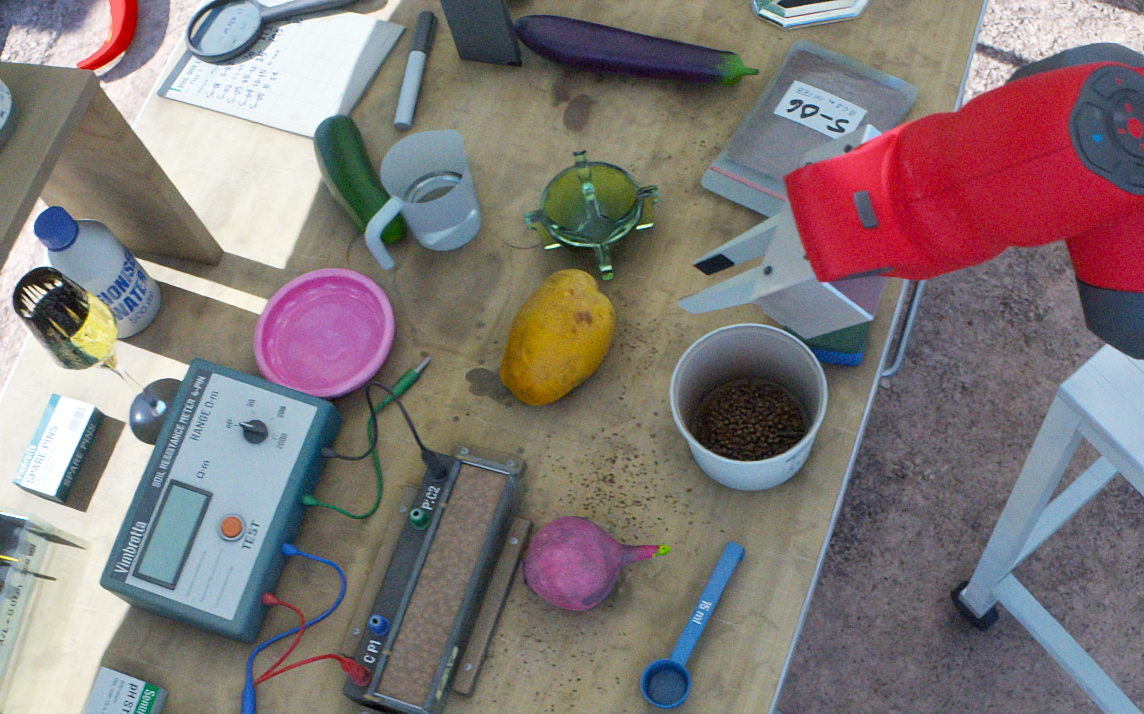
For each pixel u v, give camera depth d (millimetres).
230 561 1114
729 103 1189
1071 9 2035
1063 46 2023
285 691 1138
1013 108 632
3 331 2182
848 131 1137
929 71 1170
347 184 1174
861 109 1141
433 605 1095
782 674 1086
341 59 1249
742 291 882
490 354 1171
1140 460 1120
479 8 1144
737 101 1188
